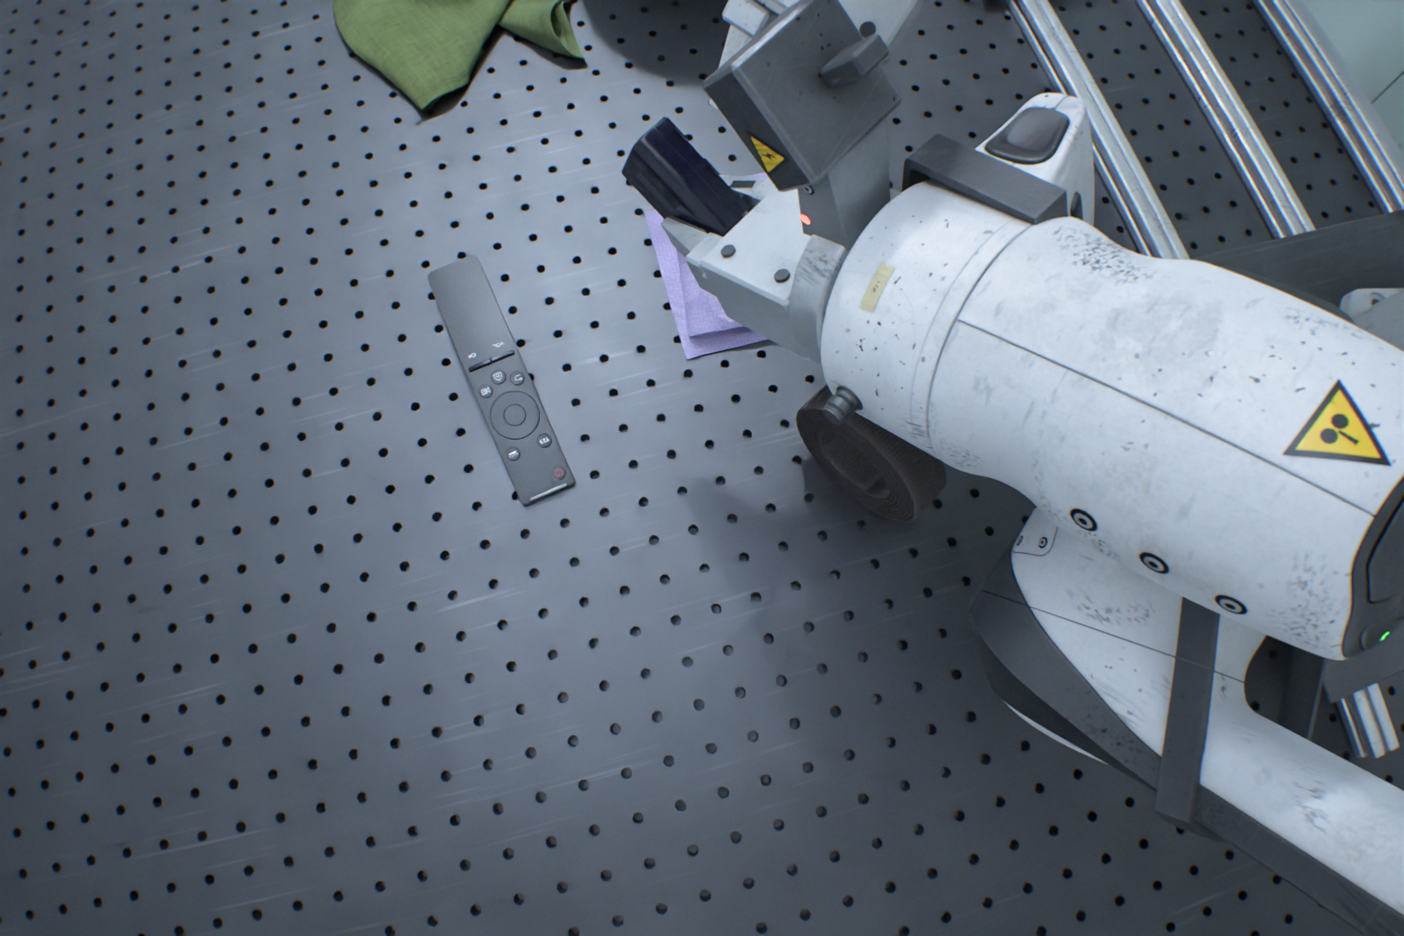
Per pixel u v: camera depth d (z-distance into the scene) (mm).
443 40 586
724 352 535
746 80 224
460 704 471
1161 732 253
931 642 482
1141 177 551
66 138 588
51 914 433
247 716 468
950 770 461
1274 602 184
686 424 520
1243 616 197
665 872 446
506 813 455
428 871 445
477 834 451
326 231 561
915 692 474
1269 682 473
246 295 547
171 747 463
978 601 324
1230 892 439
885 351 251
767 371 531
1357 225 537
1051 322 218
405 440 517
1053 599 288
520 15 595
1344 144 586
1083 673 277
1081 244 229
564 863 447
